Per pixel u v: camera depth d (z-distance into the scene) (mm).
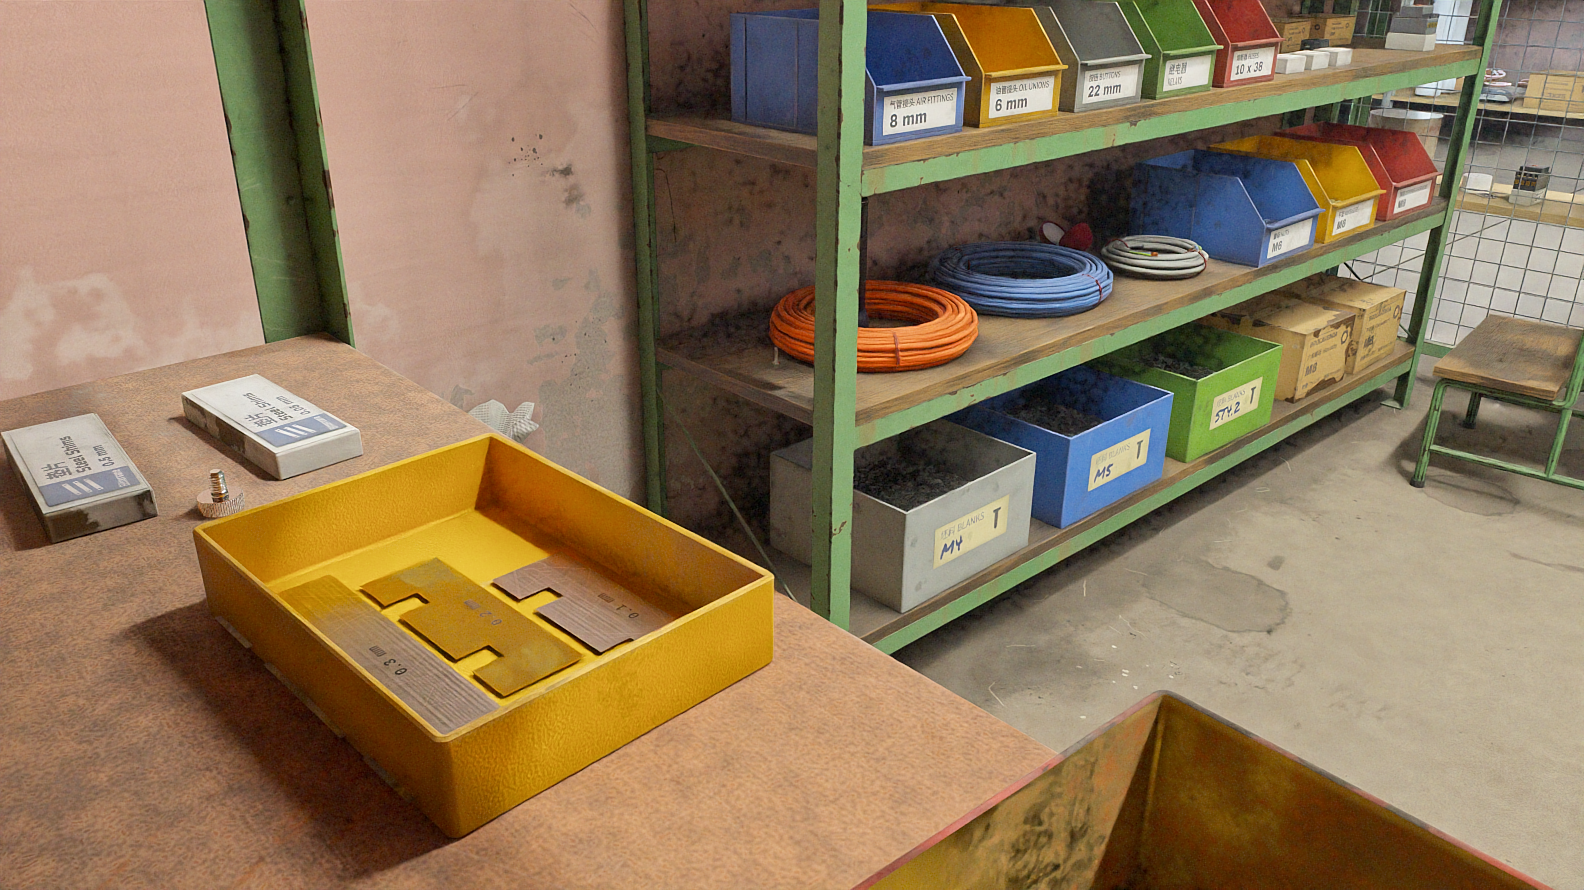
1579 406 2638
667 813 296
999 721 330
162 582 399
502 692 335
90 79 1103
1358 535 2083
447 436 513
